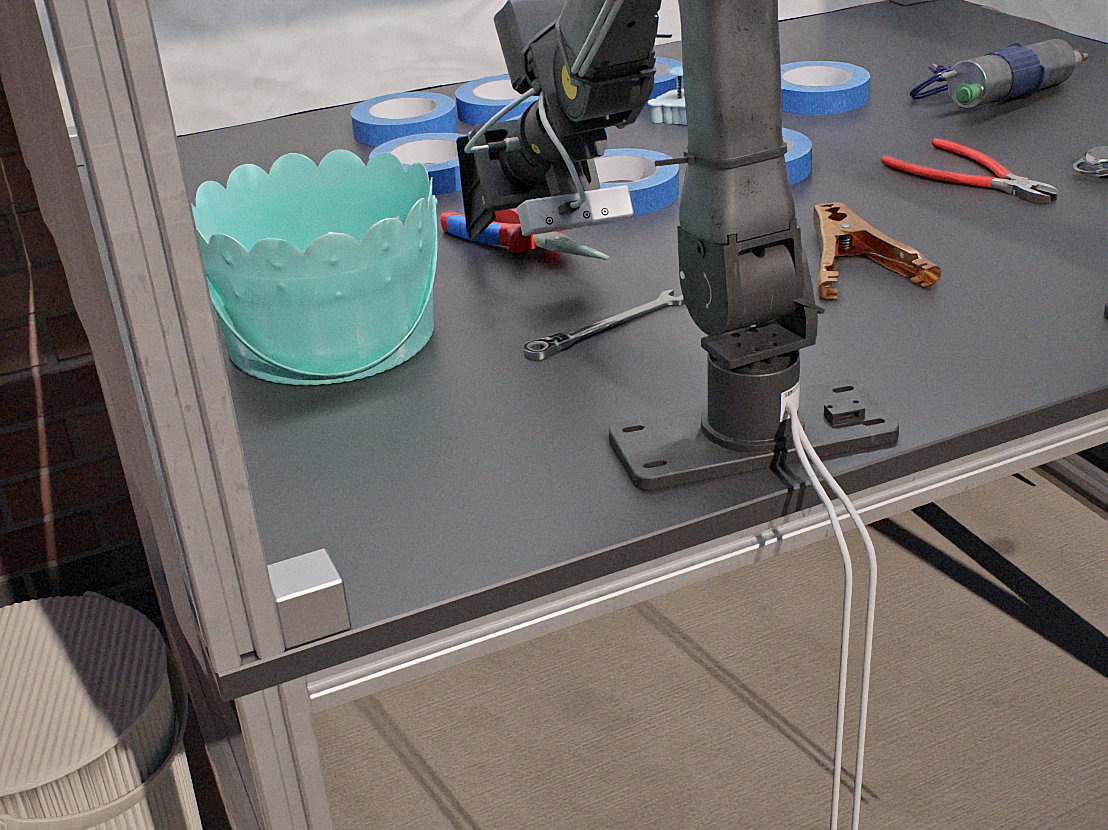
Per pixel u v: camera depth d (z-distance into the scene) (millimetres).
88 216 615
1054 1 1734
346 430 973
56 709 1399
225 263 993
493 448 939
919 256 1118
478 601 806
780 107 827
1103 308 1063
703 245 860
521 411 981
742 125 818
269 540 860
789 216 850
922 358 1012
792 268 864
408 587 809
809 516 920
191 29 1534
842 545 811
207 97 1575
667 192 1295
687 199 861
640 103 1010
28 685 1436
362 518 875
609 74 980
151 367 654
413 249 1020
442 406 994
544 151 1081
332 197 1135
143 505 1718
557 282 1168
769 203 841
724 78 802
